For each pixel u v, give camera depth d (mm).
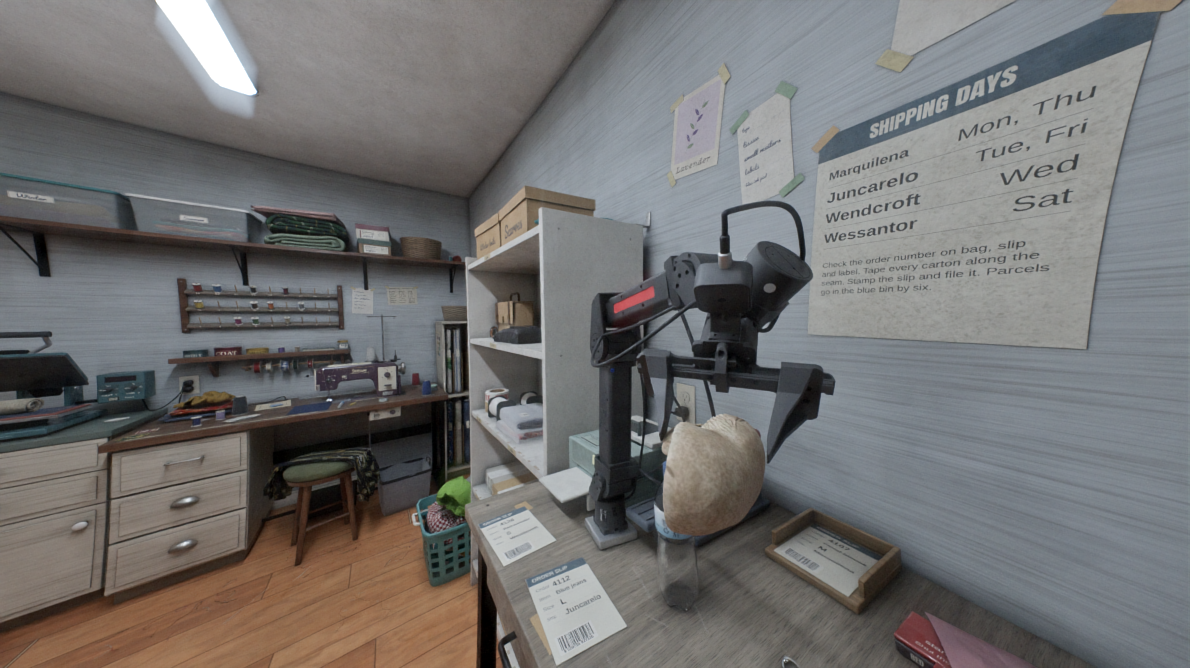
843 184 682
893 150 624
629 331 646
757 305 346
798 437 765
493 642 800
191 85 1805
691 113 981
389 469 2539
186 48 1581
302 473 1942
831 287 700
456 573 1765
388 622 1558
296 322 2522
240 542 1994
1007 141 532
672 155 1043
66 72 1820
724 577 580
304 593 1756
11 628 1810
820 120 716
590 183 1432
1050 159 506
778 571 596
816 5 728
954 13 578
